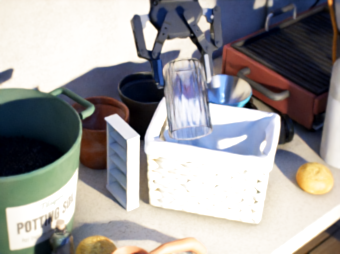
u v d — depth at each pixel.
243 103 1.620
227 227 1.458
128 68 1.786
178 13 1.169
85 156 1.572
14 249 1.319
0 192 1.239
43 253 1.355
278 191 1.549
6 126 1.456
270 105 1.765
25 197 1.259
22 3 1.504
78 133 1.328
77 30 1.631
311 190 1.534
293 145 1.677
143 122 1.640
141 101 1.723
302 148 1.669
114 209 1.489
